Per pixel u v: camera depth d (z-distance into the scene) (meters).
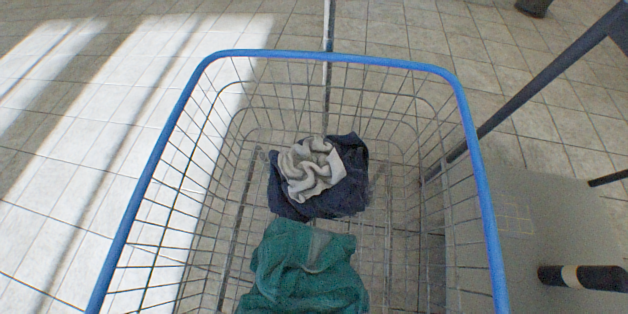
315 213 0.505
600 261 0.575
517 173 0.728
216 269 0.831
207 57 0.424
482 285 0.571
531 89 0.405
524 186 0.704
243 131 1.128
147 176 0.308
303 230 0.449
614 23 0.257
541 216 0.653
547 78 0.370
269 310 0.370
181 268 0.831
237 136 1.115
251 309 0.383
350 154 0.557
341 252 0.427
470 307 0.547
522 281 0.567
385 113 1.161
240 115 1.176
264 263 0.398
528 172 0.728
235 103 1.217
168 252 0.859
